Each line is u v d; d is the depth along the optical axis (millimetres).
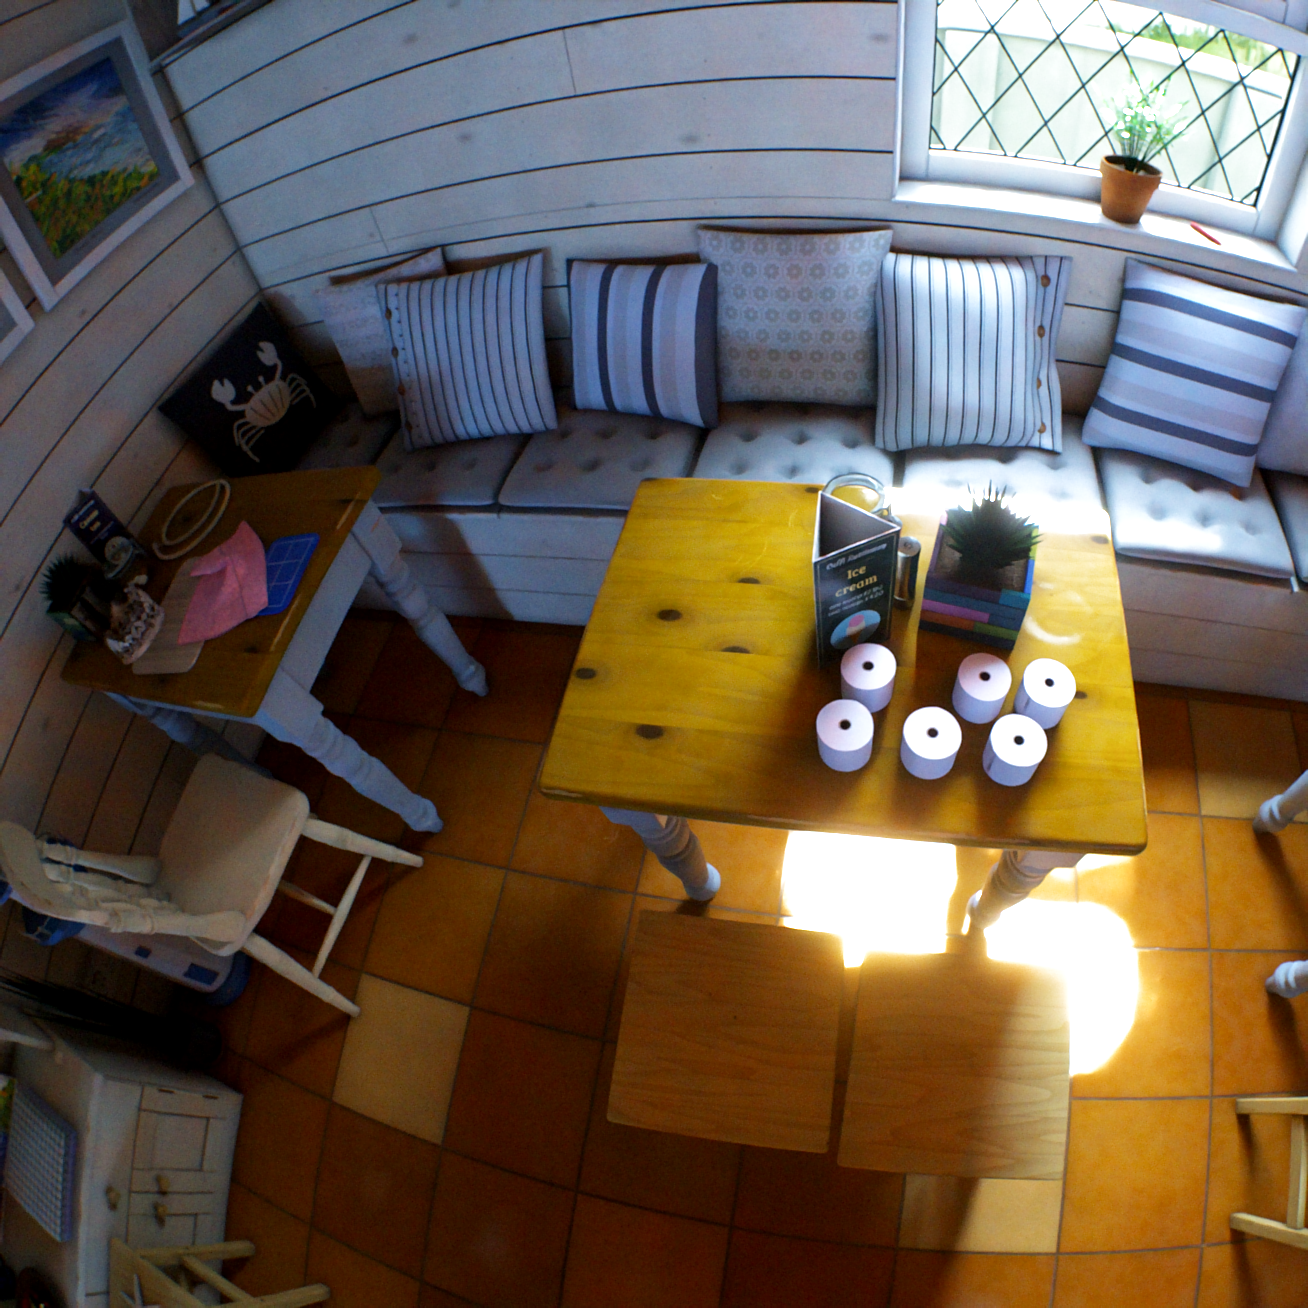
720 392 1516
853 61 955
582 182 1198
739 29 911
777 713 863
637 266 1324
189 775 1416
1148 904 1466
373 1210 1117
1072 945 1431
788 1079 921
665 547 1002
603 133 1100
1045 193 1225
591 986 1402
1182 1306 1017
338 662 1836
